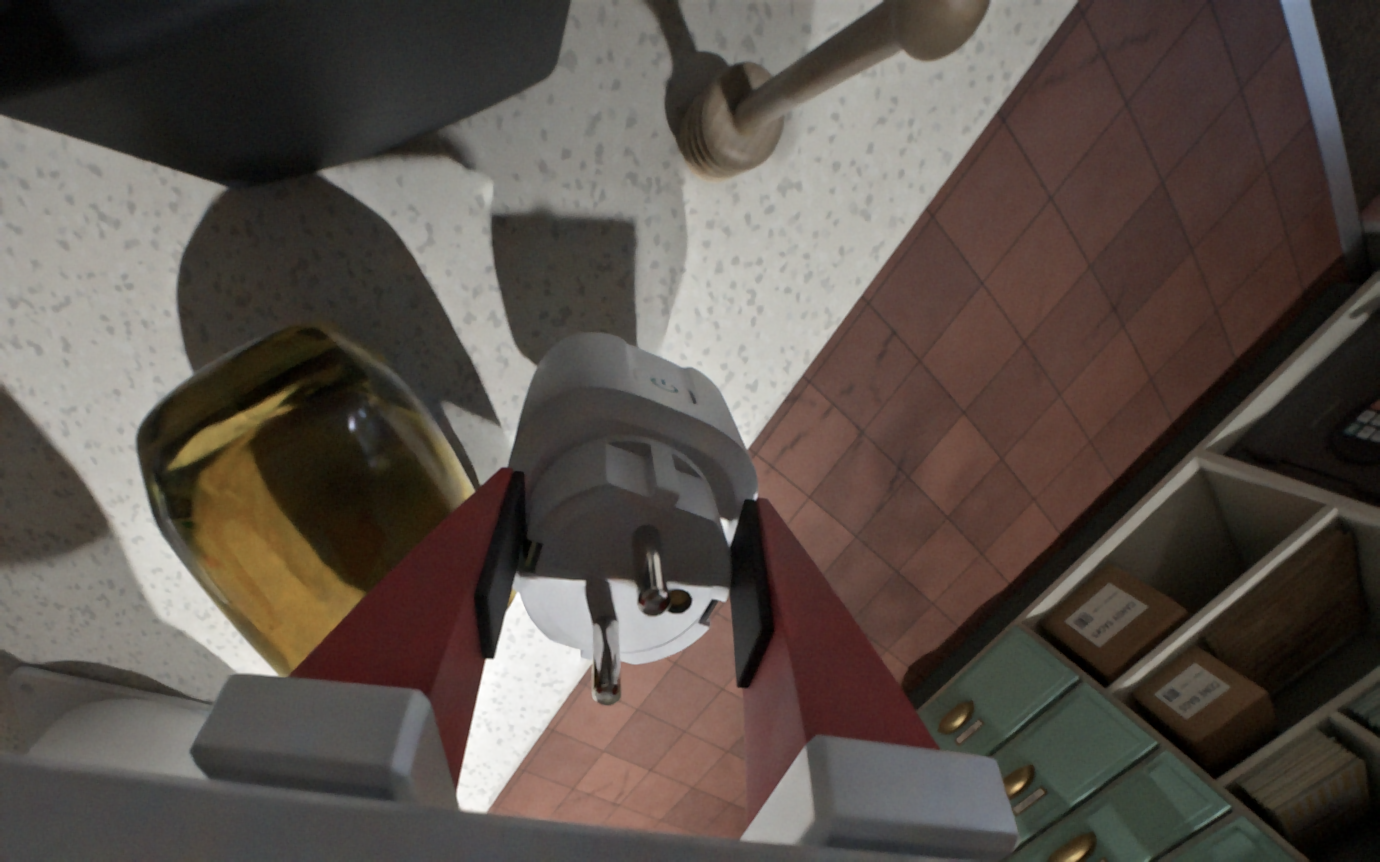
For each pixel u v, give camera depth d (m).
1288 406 0.892
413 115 0.109
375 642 0.066
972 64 0.124
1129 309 0.885
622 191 0.139
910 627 1.332
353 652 0.065
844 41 0.072
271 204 0.131
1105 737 0.976
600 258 0.149
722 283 0.156
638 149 0.133
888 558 1.200
